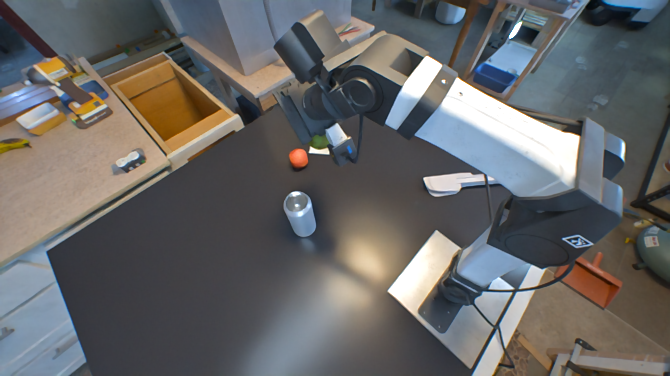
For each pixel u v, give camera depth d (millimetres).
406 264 632
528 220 245
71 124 939
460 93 222
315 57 269
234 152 845
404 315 569
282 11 996
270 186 767
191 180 785
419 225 688
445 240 652
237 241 673
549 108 2253
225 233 686
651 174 1747
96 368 526
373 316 569
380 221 697
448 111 221
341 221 699
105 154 854
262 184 772
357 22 1298
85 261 651
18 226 712
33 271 743
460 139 236
